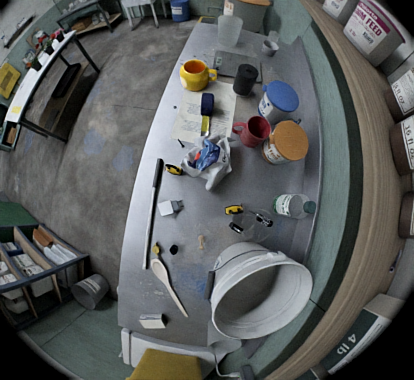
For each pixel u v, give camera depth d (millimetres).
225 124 558
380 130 90
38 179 1403
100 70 1705
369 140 93
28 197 1348
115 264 1234
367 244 69
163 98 584
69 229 1292
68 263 896
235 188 515
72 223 1307
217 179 464
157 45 1765
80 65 1417
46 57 837
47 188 1381
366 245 70
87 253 1242
